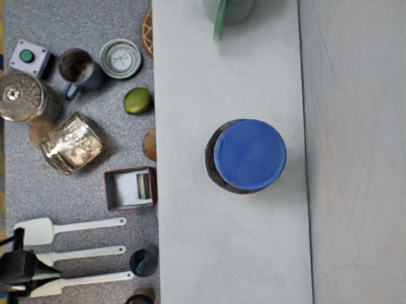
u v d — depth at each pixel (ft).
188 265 1.604
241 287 1.606
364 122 1.081
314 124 1.535
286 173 1.637
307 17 1.576
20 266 1.920
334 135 1.318
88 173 2.903
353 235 1.187
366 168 1.079
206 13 1.624
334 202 1.342
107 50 2.910
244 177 1.090
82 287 2.858
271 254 1.617
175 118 1.635
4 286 1.953
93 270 2.867
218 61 1.653
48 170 2.896
